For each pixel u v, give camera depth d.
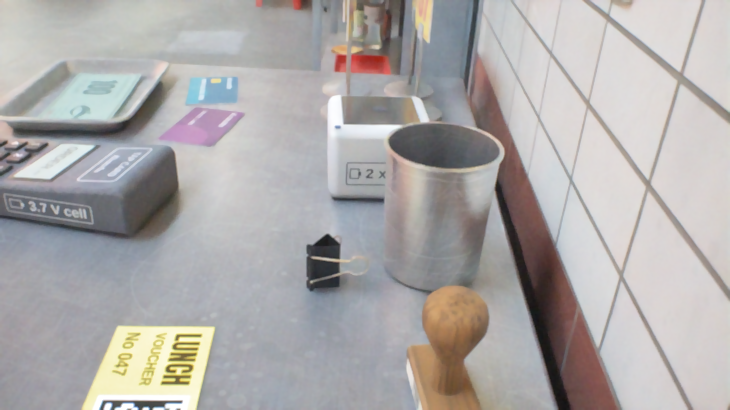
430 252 0.387
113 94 0.678
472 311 0.280
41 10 4.520
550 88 0.453
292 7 4.835
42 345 0.351
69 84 0.698
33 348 0.349
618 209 0.314
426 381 0.314
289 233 0.459
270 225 0.467
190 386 0.327
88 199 0.435
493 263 0.433
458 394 0.307
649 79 0.287
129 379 0.330
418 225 0.380
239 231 0.459
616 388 0.304
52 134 0.595
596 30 0.362
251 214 0.480
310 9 4.796
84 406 0.313
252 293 0.397
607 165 0.333
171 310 0.380
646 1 0.295
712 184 0.228
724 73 0.225
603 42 0.350
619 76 0.323
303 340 0.361
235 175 0.534
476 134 0.409
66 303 0.383
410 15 2.206
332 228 0.466
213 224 0.466
